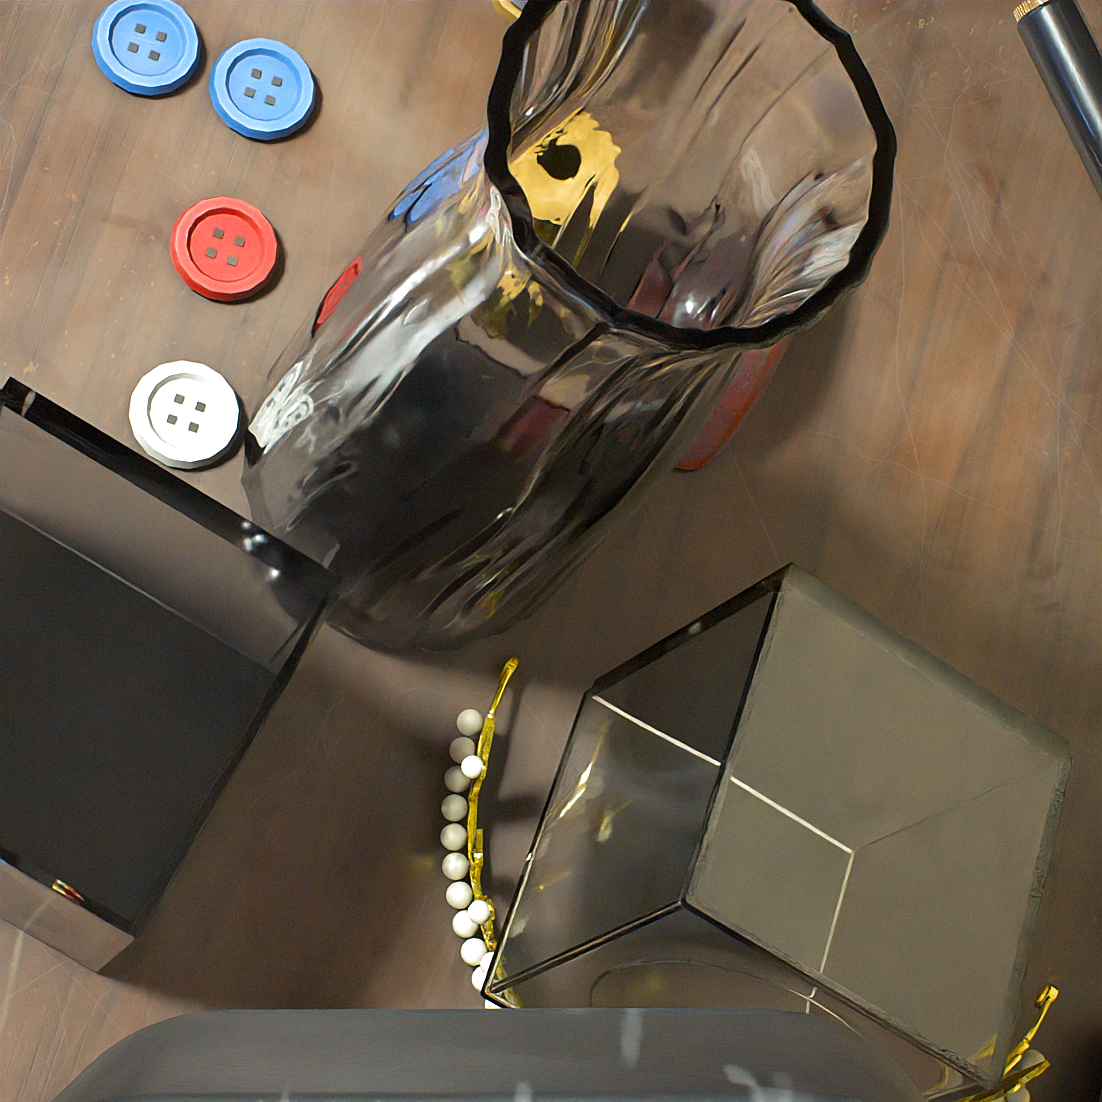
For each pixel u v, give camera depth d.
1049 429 0.655
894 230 0.657
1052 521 0.650
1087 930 0.628
